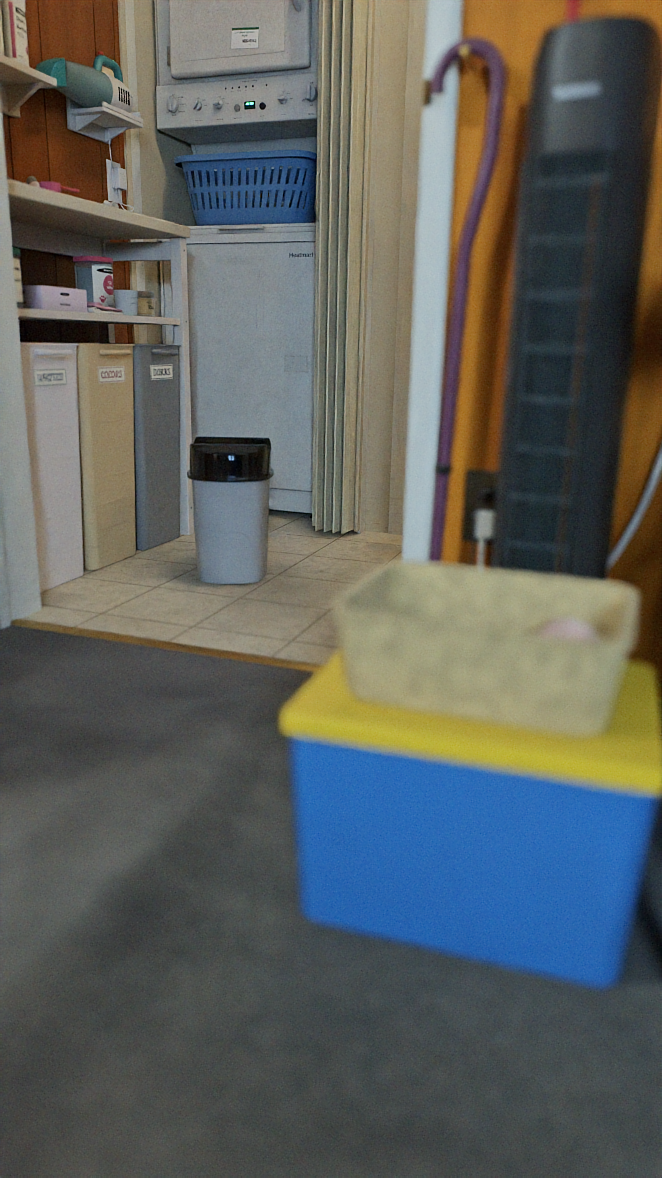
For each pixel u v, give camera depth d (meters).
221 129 2.732
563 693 0.763
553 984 0.815
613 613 0.917
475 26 1.148
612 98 0.905
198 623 1.828
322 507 2.675
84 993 0.792
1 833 1.043
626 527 1.251
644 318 1.170
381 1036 0.750
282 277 2.718
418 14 2.307
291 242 2.680
